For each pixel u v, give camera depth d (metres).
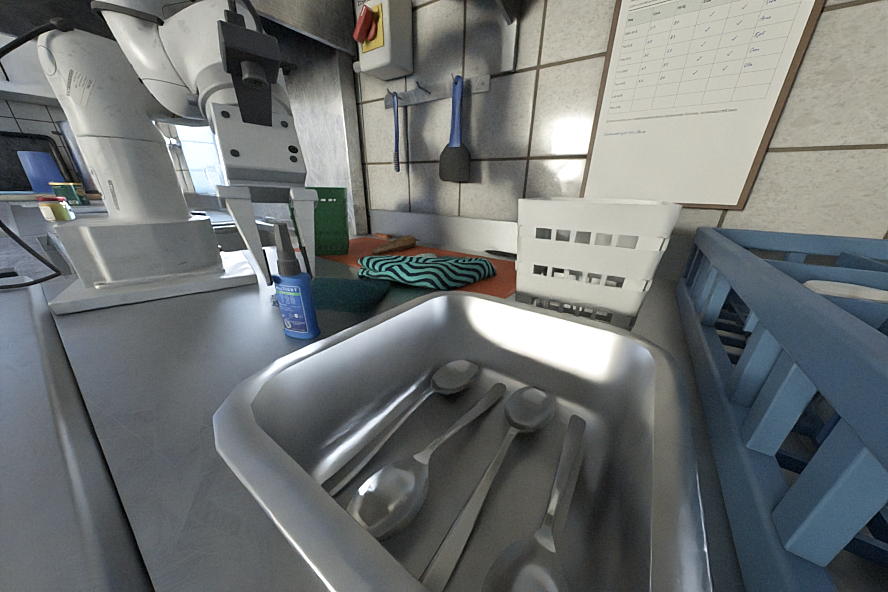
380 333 0.171
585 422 0.180
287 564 0.113
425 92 0.647
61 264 0.775
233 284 0.407
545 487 0.144
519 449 0.164
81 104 0.316
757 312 0.156
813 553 0.093
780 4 0.343
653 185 0.459
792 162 0.383
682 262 0.469
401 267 0.413
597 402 0.178
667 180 0.448
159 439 0.167
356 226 0.858
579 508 0.133
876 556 0.113
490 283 0.446
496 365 0.217
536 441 0.170
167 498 0.136
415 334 0.199
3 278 0.380
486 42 0.549
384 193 0.819
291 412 0.130
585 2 0.451
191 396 0.201
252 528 0.125
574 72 0.486
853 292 0.208
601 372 0.174
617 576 0.079
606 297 0.221
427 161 0.707
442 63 0.609
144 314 0.321
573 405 0.188
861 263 0.285
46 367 0.205
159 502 0.134
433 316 0.213
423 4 0.595
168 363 0.236
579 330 0.177
